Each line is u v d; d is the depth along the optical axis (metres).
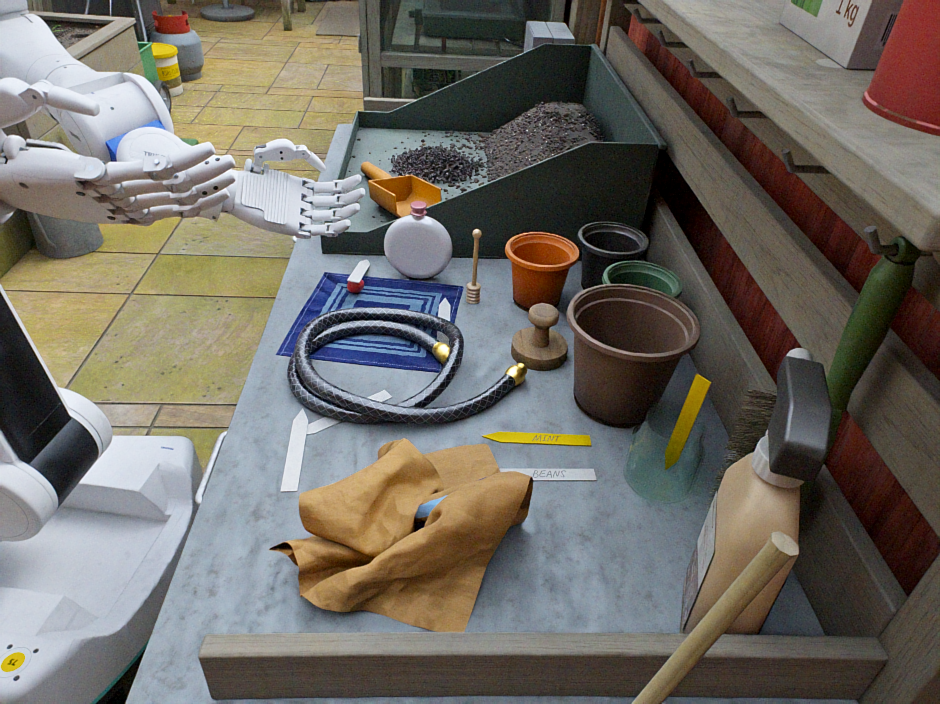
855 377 0.524
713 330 0.831
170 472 1.370
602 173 1.002
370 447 0.738
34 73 0.863
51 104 0.459
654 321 0.801
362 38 2.156
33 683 1.039
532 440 0.756
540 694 0.531
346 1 6.861
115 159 0.788
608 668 0.511
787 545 0.293
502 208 1.030
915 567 0.618
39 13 3.501
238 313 2.469
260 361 0.847
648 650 0.505
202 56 4.582
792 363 0.476
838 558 0.574
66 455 1.103
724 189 0.822
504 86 1.466
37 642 1.076
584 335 0.716
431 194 1.137
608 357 0.712
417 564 0.564
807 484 0.580
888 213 0.296
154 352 2.270
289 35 5.682
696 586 0.543
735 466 0.523
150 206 0.533
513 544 0.646
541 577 0.619
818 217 0.770
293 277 1.008
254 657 0.489
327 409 0.760
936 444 0.475
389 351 0.873
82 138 0.778
